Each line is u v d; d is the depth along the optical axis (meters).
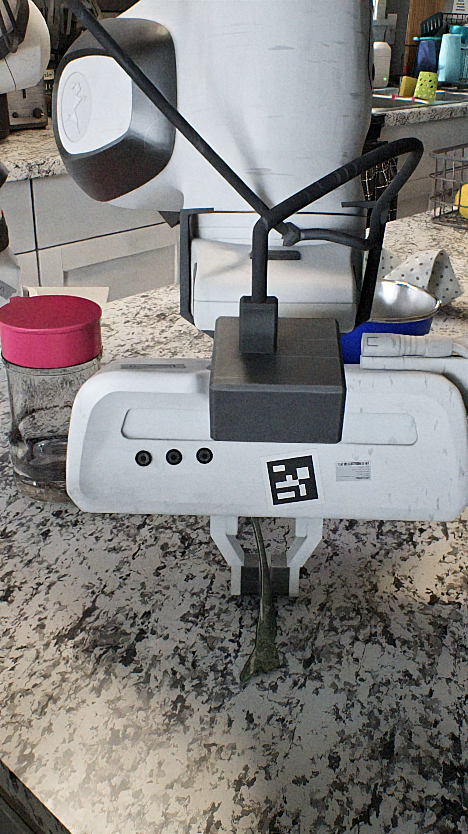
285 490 0.397
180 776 0.329
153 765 0.333
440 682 0.378
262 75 0.334
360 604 0.426
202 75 0.348
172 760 0.335
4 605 0.418
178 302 0.847
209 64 0.344
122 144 0.377
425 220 1.208
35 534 0.474
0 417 0.605
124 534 0.476
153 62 0.362
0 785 0.366
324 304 0.309
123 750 0.339
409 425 0.391
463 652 0.397
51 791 0.321
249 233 0.348
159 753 0.338
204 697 0.366
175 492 0.399
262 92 0.335
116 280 1.888
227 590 0.433
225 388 0.245
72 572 0.443
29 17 0.875
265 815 0.314
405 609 0.424
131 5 2.382
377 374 0.387
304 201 0.238
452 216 1.223
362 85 0.352
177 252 1.995
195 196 0.364
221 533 0.411
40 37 0.888
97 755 0.337
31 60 0.892
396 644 0.400
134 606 0.420
